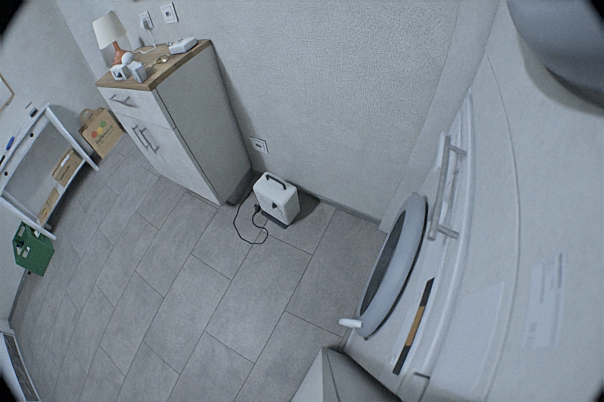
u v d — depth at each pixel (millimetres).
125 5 596
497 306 135
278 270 1141
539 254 106
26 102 805
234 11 554
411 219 524
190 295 1087
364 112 709
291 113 866
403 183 838
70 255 1205
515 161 181
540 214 117
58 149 1292
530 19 82
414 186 819
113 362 863
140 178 1498
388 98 622
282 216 1151
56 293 1043
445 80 452
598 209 57
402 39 451
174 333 985
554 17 52
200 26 641
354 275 1107
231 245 1215
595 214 59
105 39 575
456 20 324
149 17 639
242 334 991
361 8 427
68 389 686
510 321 114
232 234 1246
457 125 456
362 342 608
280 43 614
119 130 1754
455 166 396
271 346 962
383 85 594
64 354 818
